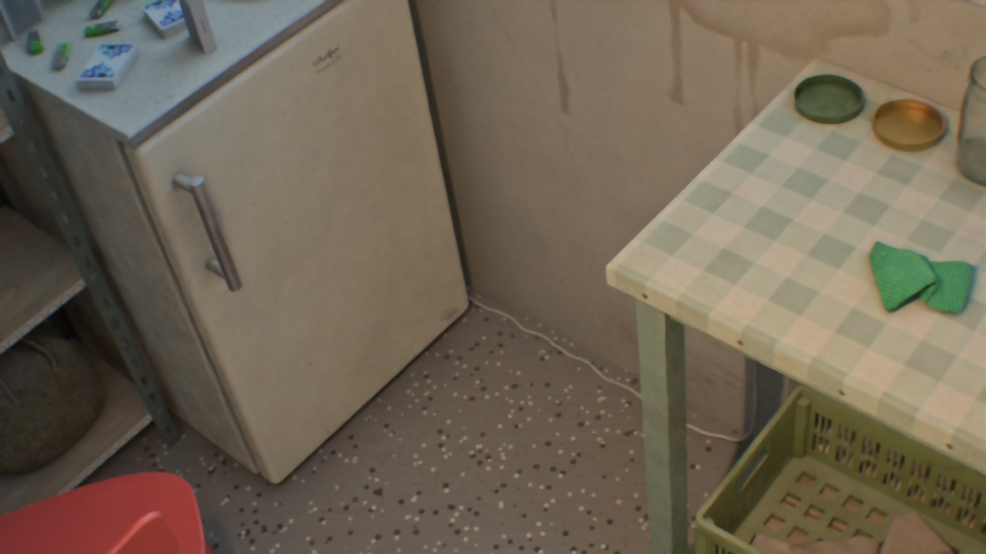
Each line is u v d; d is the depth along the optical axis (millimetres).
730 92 1728
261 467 2199
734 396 2181
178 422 2414
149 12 1849
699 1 1659
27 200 2189
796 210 1372
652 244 1363
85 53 1823
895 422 1179
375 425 2349
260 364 2051
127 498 1702
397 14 1968
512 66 2025
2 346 1963
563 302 2370
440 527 2167
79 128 1771
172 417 2425
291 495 2255
